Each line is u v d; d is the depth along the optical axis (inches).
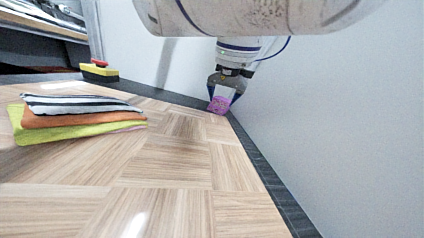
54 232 3.10
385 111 5.01
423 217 3.61
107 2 12.81
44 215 3.30
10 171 3.93
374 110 5.31
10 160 4.20
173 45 16.01
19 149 4.62
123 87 14.80
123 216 3.81
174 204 4.61
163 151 6.98
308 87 8.73
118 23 14.06
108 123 6.92
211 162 7.44
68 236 3.11
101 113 7.19
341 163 5.68
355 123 5.73
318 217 5.75
